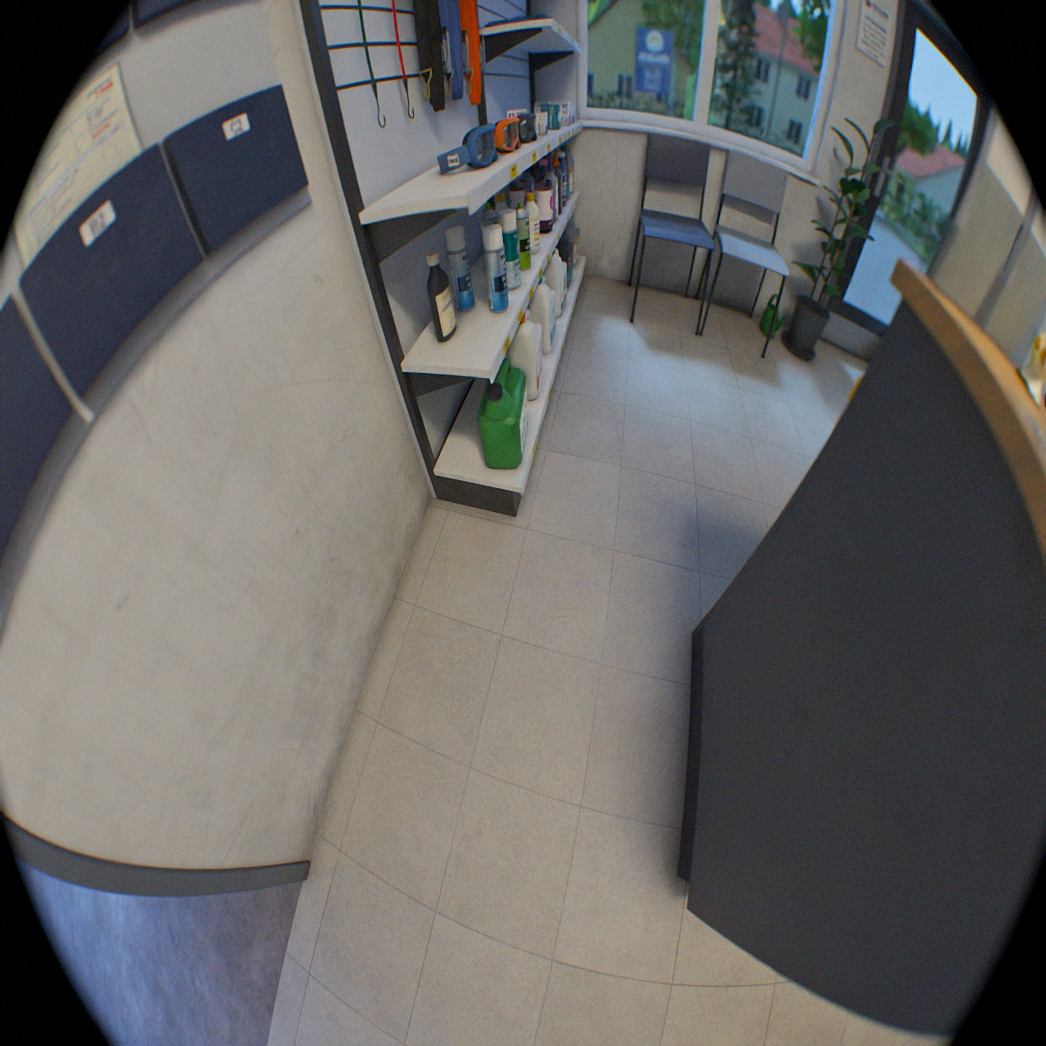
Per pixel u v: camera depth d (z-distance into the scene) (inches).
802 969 8.62
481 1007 21.47
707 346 67.00
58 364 5.15
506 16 35.94
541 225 50.05
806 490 18.04
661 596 40.52
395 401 36.96
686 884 25.61
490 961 23.68
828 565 15.03
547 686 36.49
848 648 12.39
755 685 21.30
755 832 16.63
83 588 8.24
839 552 14.15
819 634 15.00
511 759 33.04
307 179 17.14
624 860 27.53
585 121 57.60
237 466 18.46
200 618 16.42
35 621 5.07
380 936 24.44
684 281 77.90
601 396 59.05
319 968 21.99
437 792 31.61
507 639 39.35
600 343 67.71
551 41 37.38
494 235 30.75
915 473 8.93
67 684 6.83
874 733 9.51
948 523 7.01
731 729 23.56
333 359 26.11
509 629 39.92
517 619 40.45
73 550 7.59
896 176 33.88
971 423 5.75
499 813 30.52
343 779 32.02
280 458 22.31
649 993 21.06
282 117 13.28
